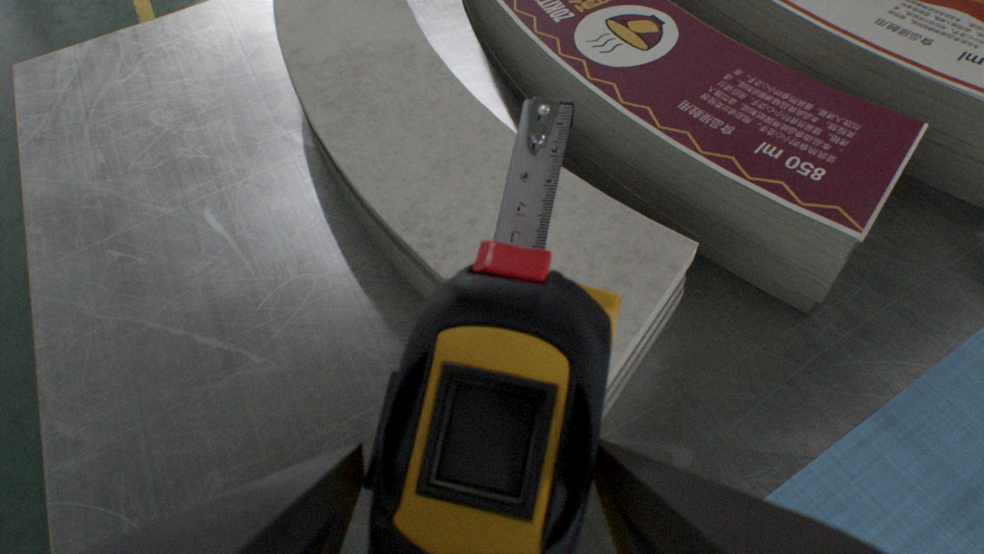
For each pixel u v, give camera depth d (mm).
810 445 275
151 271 358
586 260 281
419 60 373
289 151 407
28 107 453
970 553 244
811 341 303
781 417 283
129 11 2001
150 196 393
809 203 274
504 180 313
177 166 406
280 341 325
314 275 348
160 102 445
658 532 102
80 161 416
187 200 388
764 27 377
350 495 131
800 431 279
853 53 338
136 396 313
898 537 249
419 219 303
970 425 272
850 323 307
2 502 1113
